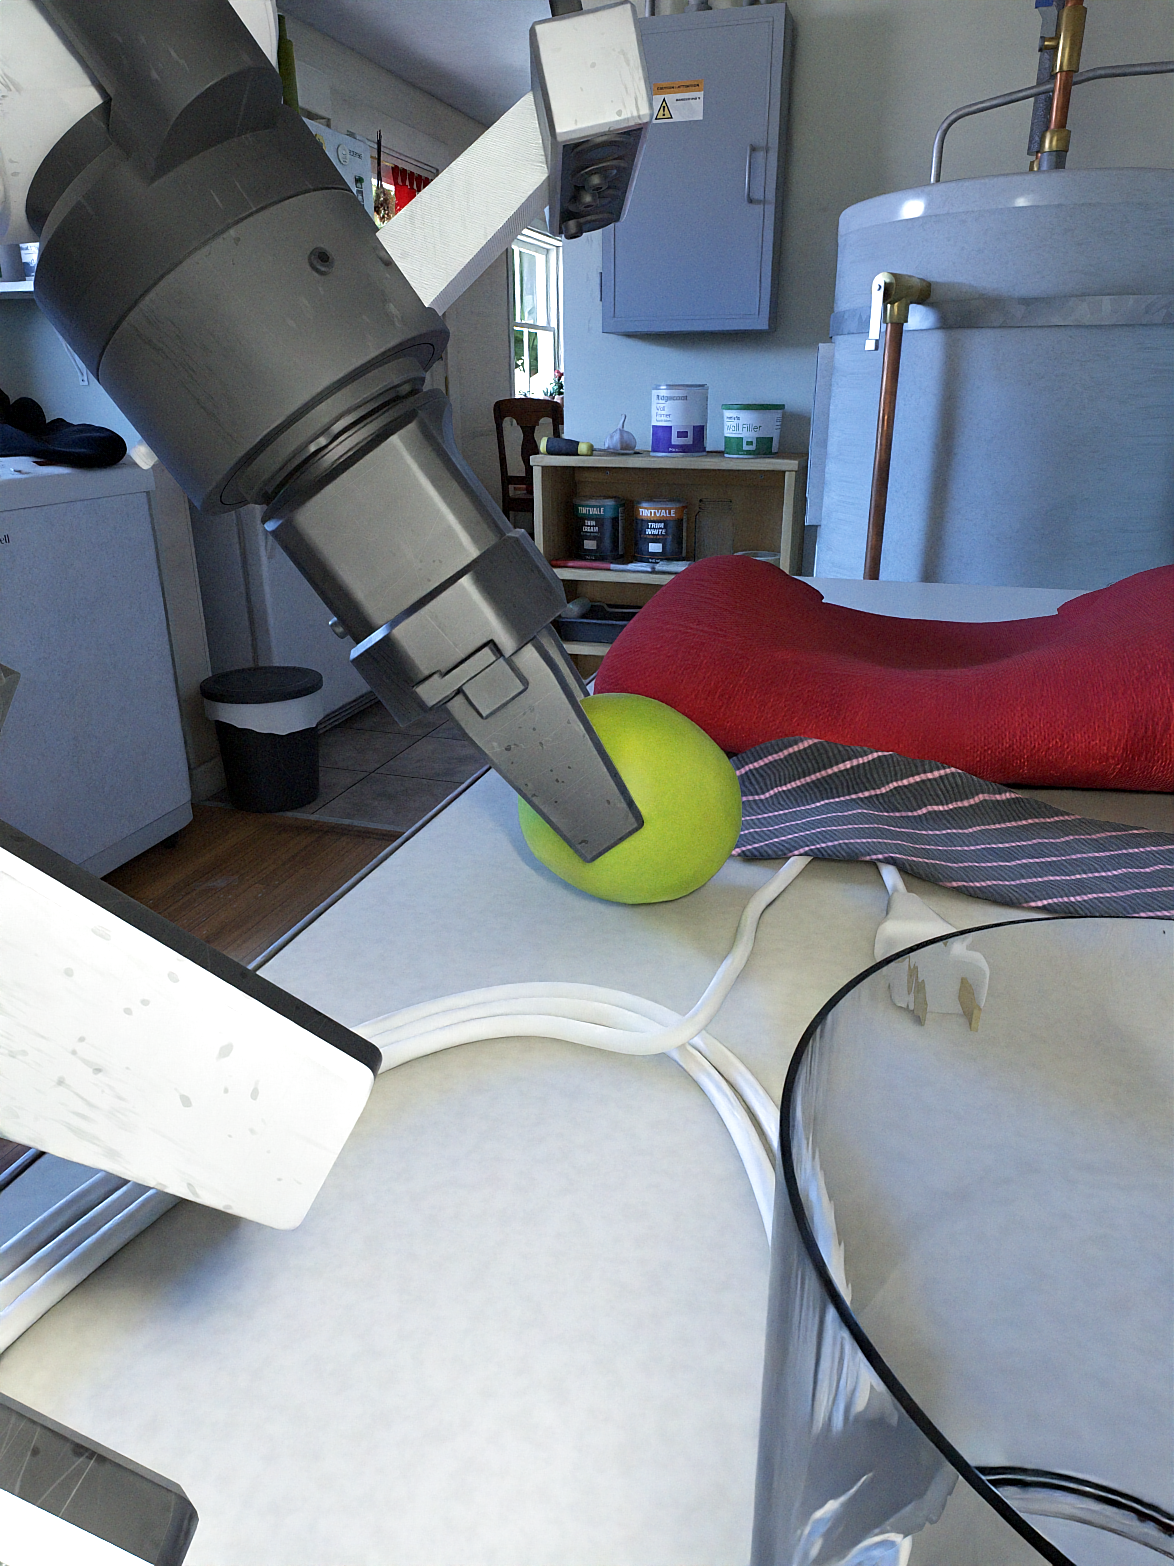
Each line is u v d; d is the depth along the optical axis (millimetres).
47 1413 168
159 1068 103
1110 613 465
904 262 1357
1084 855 357
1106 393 1299
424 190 271
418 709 264
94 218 243
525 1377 174
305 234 253
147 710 2297
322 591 269
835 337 1540
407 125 4759
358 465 259
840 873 353
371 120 4438
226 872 2387
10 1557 54
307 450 272
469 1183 216
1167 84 1664
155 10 217
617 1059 256
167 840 2489
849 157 1831
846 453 1519
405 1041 254
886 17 1746
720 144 1801
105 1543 57
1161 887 335
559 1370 175
